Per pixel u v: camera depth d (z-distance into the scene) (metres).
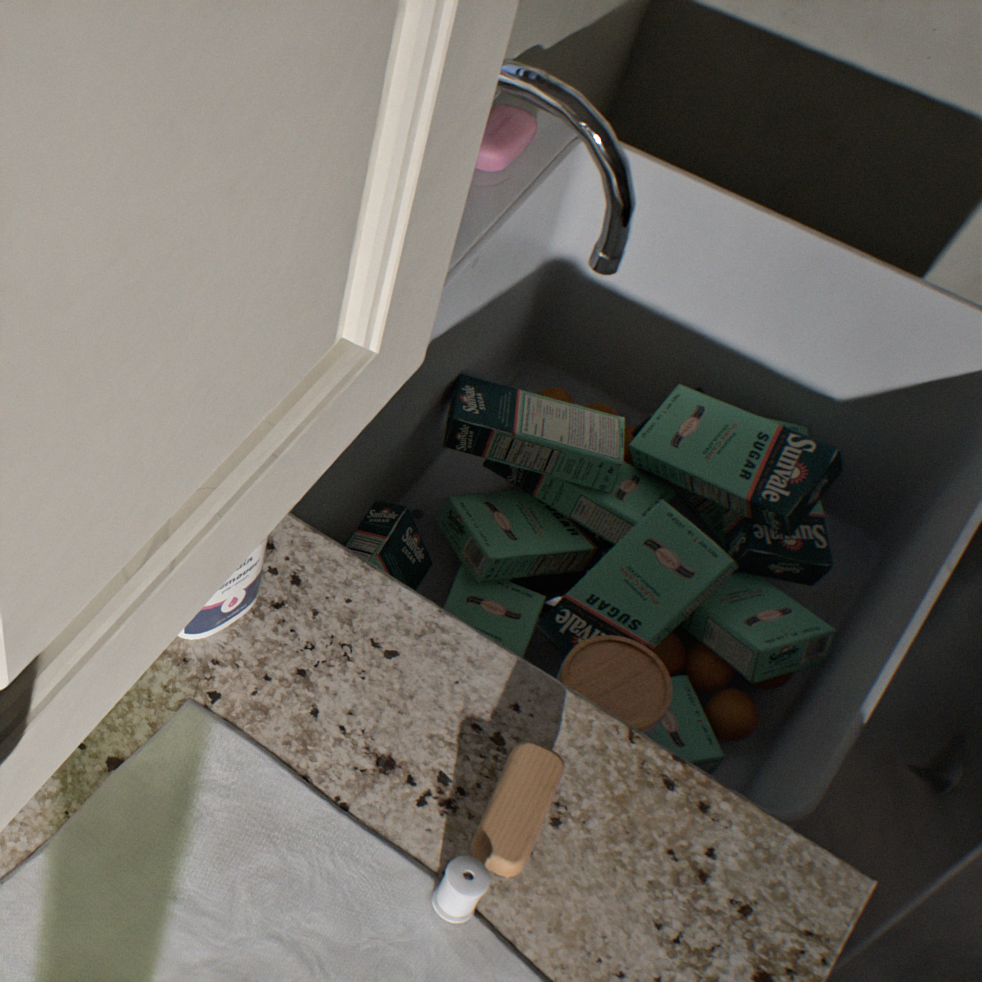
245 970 0.947
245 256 0.378
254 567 1.054
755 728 1.411
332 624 1.098
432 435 1.592
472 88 0.446
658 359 1.616
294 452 0.497
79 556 0.396
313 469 0.527
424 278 0.512
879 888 1.680
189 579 0.479
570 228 1.582
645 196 1.504
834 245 1.401
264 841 0.998
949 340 1.383
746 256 1.470
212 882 0.982
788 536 1.429
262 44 0.323
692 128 1.981
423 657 1.080
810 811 1.066
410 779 1.023
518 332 1.666
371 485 1.502
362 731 1.046
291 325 0.433
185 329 0.372
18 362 0.311
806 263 1.432
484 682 1.066
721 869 0.980
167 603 0.473
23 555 0.366
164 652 1.087
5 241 0.281
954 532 1.239
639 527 1.438
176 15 0.288
